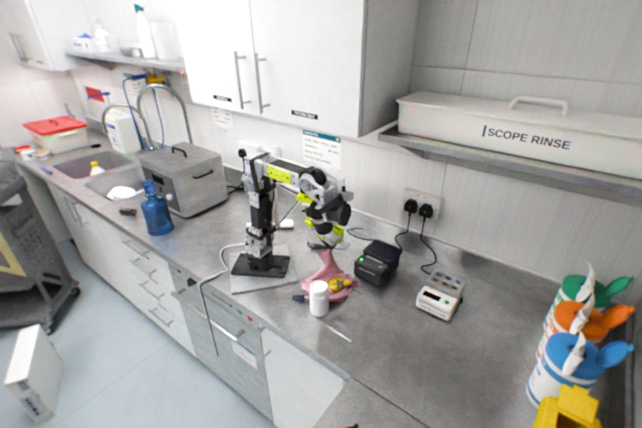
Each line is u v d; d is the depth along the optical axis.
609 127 0.758
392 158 1.321
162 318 2.022
